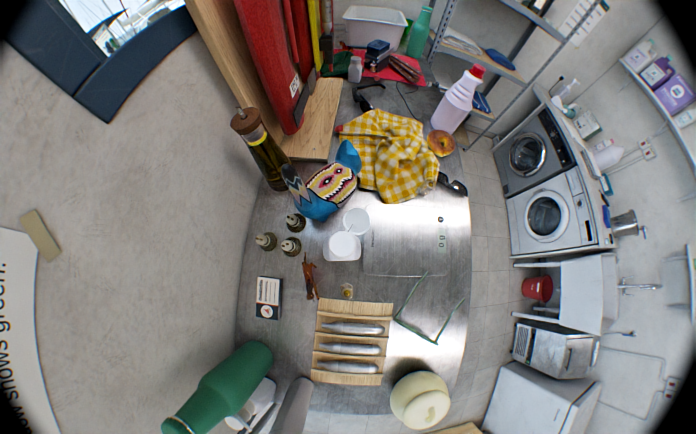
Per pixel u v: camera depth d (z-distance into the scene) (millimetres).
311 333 328
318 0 240
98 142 62
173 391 116
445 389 220
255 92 267
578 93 547
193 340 192
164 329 142
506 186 1337
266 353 292
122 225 101
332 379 291
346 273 367
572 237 606
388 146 426
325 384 290
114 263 89
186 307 192
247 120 222
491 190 1410
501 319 1051
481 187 1417
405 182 405
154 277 142
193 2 72
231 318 316
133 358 81
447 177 409
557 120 648
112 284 83
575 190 592
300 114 356
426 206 410
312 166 441
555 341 540
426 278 361
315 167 440
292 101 312
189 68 140
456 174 439
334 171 321
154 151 132
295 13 237
